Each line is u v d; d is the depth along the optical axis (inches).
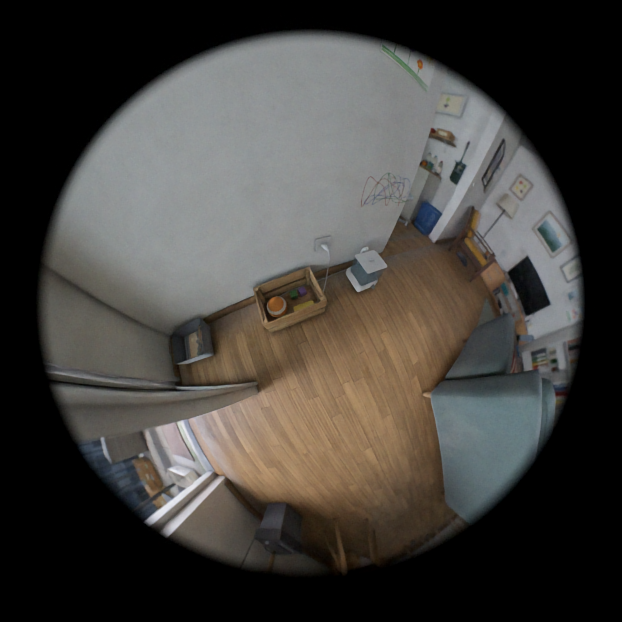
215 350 29.79
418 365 27.38
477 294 36.77
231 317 33.61
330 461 17.70
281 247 24.39
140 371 11.27
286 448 19.78
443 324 31.59
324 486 12.75
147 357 15.42
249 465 15.67
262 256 24.26
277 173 11.80
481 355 12.24
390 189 18.07
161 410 3.77
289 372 28.42
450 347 28.10
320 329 32.43
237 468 14.27
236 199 12.75
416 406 22.37
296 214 19.21
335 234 26.53
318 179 14.43
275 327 29.87
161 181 4.04
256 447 19.20
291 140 7.77
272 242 22.46
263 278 29.81
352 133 7.40
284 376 28.02
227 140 4.92
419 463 11.47
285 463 17.31
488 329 14.96
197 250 15.76
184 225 11.11
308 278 33.50
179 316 24.73
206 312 29.66
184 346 29.19
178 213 9.11
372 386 26.46
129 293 9.81
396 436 19.21
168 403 4.92
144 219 5.61
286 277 30.96
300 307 31.92
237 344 30.75
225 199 11.89
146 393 3.33
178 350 25.98
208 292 24.67
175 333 26.96
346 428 22.26
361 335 31.65
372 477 12.88
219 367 28.02
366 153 10.68
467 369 14.01
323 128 6.65
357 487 11.36
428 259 43.28
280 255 26.09
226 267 22.13
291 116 4.49
